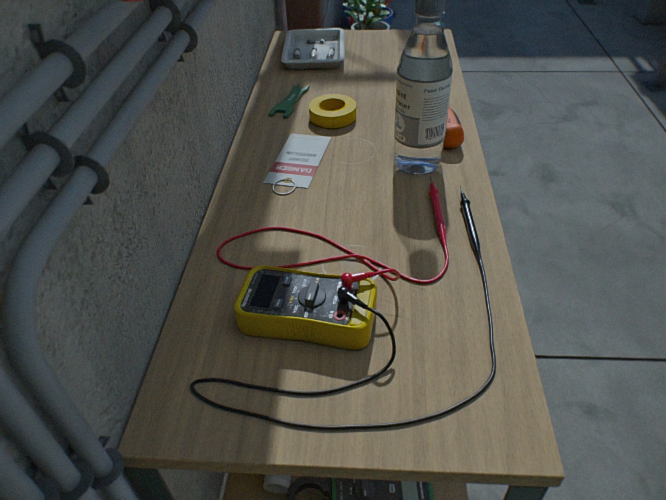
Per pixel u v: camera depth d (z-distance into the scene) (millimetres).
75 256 377
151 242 508
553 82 2627
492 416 444
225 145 757
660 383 1373
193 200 625
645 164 2090
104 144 385
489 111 2436
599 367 1416
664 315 1536
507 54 2885
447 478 417
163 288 539
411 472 414
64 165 327
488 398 457
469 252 590
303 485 732
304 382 475
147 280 500
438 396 460
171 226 558
